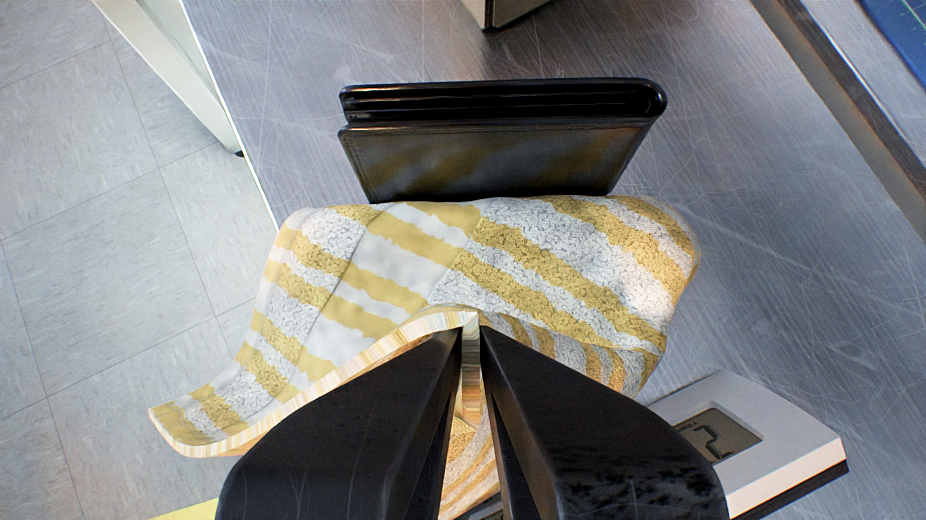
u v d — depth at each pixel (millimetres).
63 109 1170
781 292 282
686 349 275
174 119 1162
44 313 1061
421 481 111
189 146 1147
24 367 1036
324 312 274
